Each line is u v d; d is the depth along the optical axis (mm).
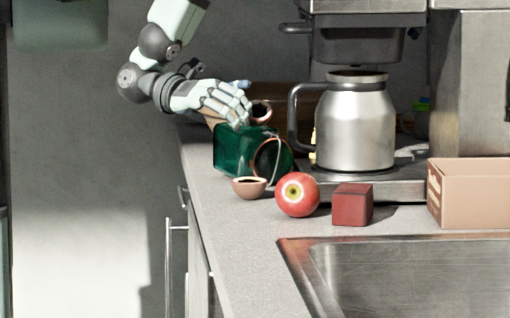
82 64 3170
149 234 3246
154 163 3221
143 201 3232
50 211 3216
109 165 3212
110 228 3235
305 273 1888
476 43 2268
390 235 2092
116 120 3197
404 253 2068
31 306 3247
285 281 1858
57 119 3184
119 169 3215
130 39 3171
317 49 2301
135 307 3270
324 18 2244
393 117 2348
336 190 2176
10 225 2644
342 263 2061
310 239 2076
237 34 3191
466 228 2146
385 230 2141
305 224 2183
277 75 3214
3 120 2606
